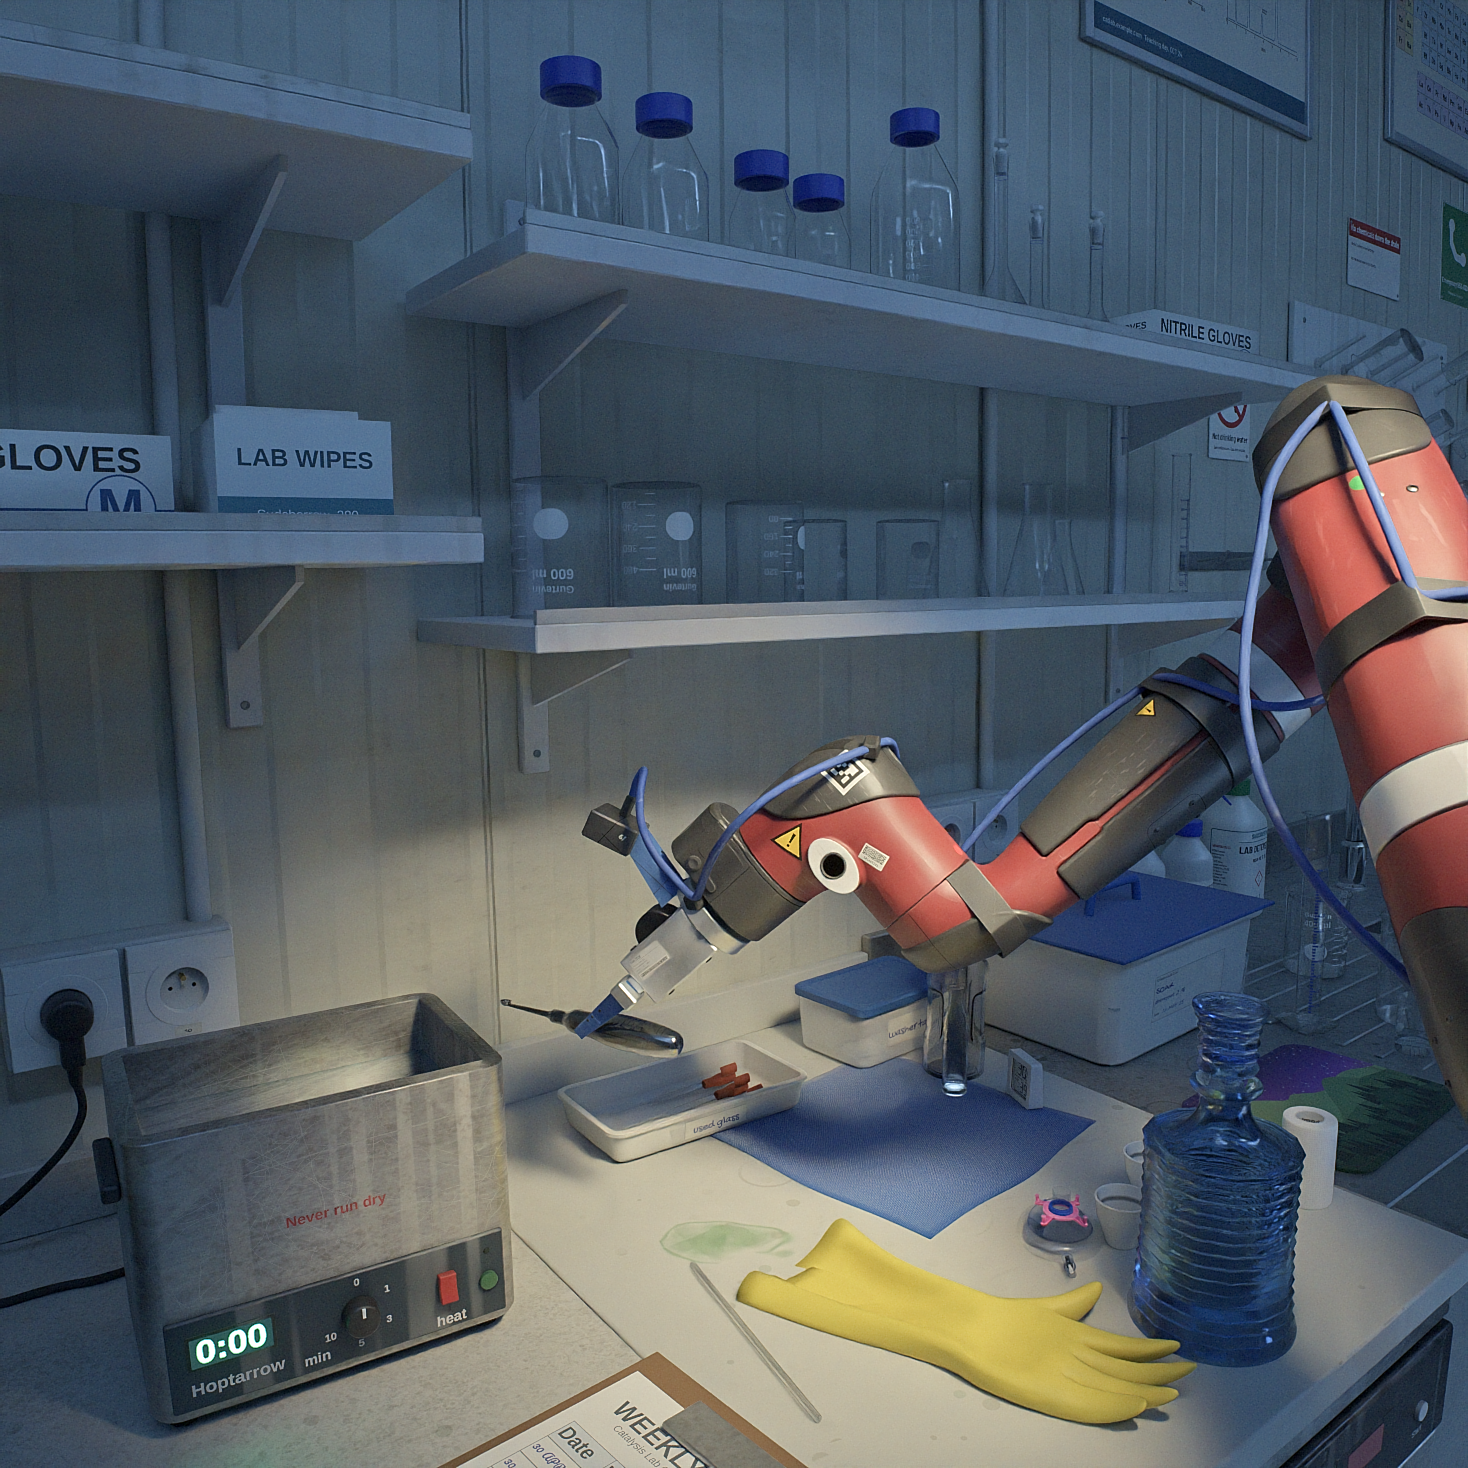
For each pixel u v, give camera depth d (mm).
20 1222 931
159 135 761
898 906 867
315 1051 888
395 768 1110
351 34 1015
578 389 1186
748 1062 1257
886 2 1377
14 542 685
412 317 1076
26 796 924
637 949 925
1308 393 721
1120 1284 873
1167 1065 1270
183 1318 702
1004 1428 723
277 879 1052
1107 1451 699
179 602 962
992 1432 719
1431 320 2297
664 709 1285
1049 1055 1304
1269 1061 1266
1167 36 1697
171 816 993
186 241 954
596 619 930
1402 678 578
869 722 1470
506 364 1137
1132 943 1266
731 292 996
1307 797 2157
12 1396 744
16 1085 937
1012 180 1533
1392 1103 1154
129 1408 738
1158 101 1705
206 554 751
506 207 1110
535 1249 933
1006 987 1358
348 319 1042
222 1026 981
